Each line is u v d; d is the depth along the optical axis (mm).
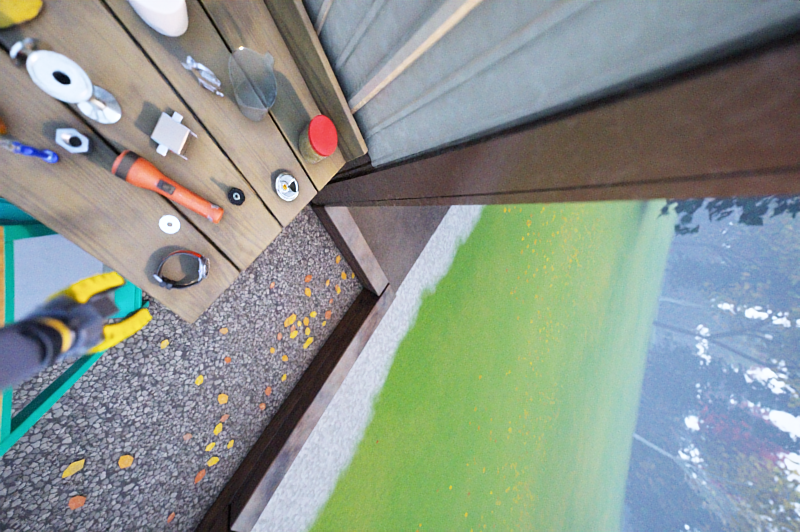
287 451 1352
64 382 615
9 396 482
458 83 368
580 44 261
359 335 1576
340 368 1510
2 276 447
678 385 34811
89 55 429
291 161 640
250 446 1480
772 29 199
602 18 242
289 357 1559
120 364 1091
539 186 355
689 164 245
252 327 1394
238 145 563
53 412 1007
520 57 301
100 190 450
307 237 1532
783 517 24535
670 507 31371
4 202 812
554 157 318
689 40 218
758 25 198
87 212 445
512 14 284
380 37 430
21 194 408
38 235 509
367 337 1623
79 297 286
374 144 639
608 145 274
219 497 1392
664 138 245
